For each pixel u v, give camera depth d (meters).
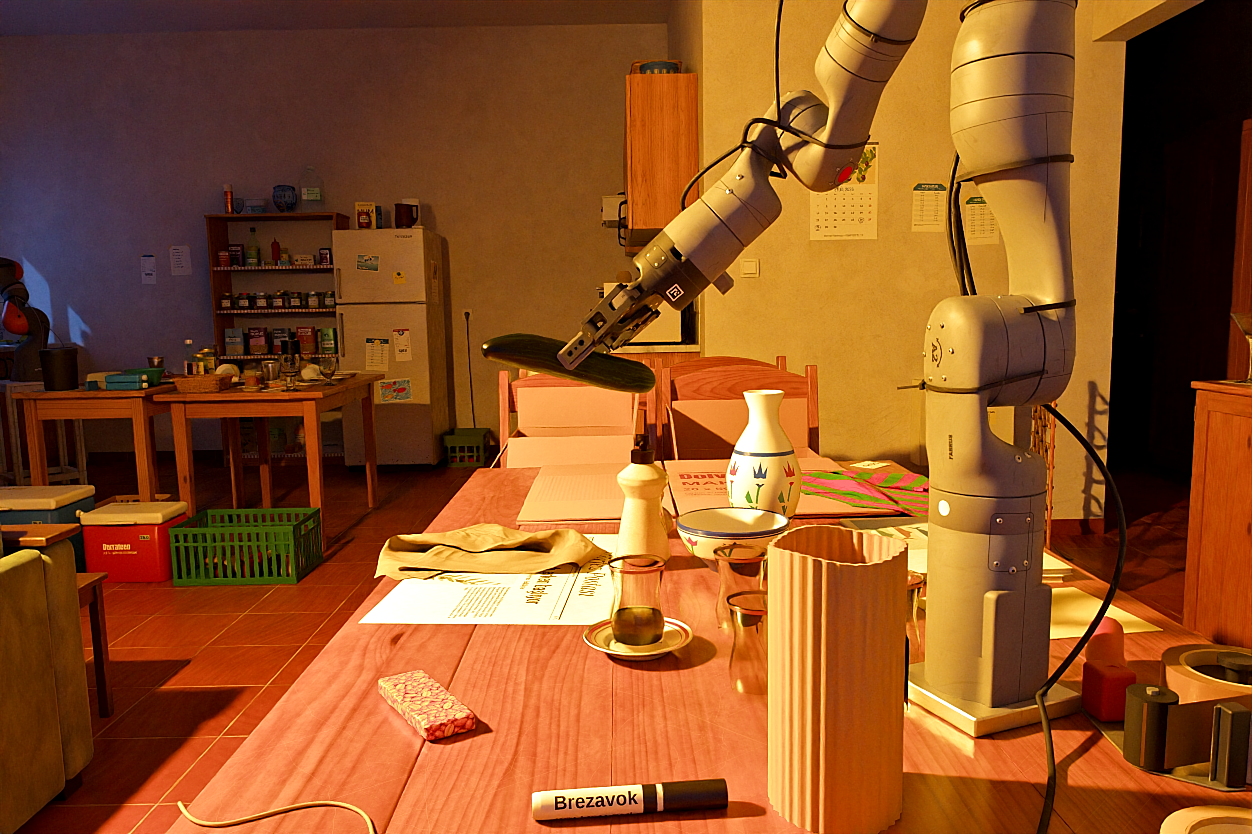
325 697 0.828
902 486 1.675
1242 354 5.114
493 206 6.723
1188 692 0.705
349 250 6.041
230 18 6.271
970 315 0.723
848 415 4.218
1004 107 0.702
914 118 4.054
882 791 0.601
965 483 0.741
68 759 2.068
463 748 0.728
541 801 0.619
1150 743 0.664
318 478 4.185
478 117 6.643
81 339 6.815
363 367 6.139
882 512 1.474
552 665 0.894
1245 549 2.464
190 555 3.720
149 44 6.556
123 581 3.792
